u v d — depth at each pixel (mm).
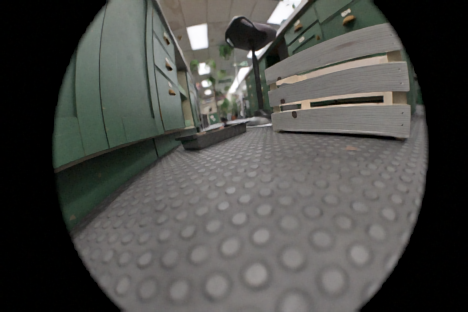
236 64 4847
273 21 2730
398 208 54
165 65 620
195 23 2353
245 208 132
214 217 126
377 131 203
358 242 55
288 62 381
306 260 62
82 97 111
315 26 596
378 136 221
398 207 55
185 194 183
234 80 8421
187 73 1457
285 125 483
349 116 264
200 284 59
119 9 153
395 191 71
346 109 267
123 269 57
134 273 57
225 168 261
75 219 91
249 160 279
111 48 173
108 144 187
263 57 1470
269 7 2163
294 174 178
